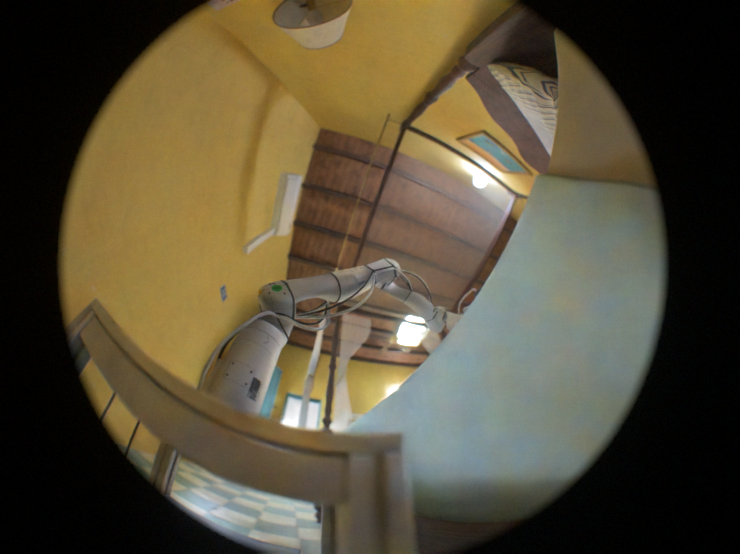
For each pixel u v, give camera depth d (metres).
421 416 0.213
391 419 0.293
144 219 0.366
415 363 5.236
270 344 0.270
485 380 0.143
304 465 0.056
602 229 0.052
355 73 0.691
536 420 0.057
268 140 1.206
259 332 0.270
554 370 0.069
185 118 0.357
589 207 0.066
